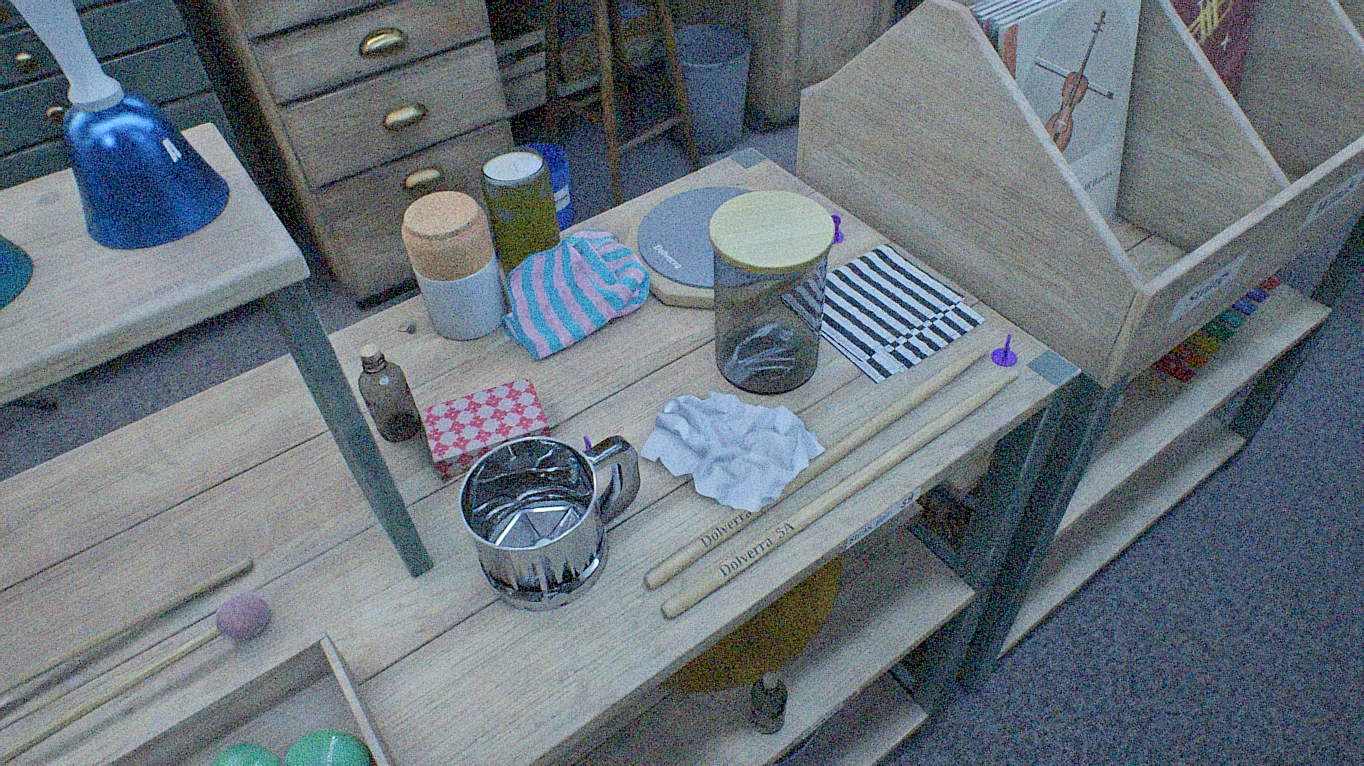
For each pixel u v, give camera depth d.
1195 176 1.021
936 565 1.112
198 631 0.673
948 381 0.821
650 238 0.957
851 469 0.762
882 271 0.936
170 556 0.721
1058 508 1.092
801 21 2.432
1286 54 1.126
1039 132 0.855
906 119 0.989
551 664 0.646
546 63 2.290
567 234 1.005
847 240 0.982
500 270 0.964
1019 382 0.827
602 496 0.728
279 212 2.487
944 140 0.957
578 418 0.811
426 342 0.888
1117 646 1.522
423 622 0.673
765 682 0.909
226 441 0.805
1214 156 0.992
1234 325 1.391
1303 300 1.474
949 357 0.852
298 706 0.624
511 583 0.653
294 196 2.139
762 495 0.714
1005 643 1.427
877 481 0.752
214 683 0.644
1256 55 1.156
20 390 0.416
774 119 2.602
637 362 0.859
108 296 0.441
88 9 1.755
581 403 0.824
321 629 0.671
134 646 0.666
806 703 0.994
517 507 0.731
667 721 0.985
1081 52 0.941
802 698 0.998
